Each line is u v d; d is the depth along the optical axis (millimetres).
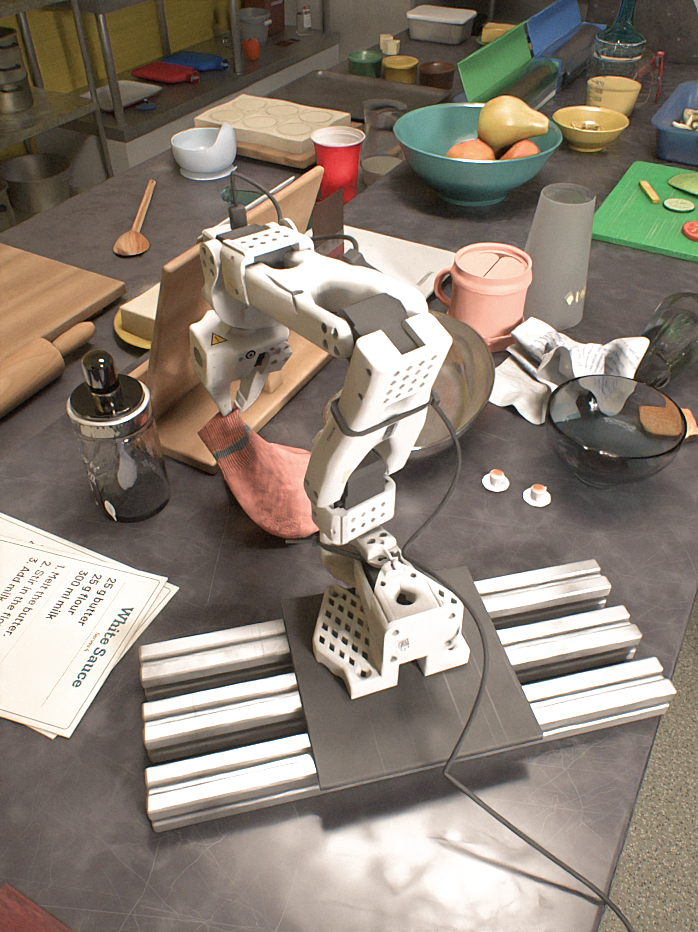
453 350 856
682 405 807
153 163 1550
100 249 1277
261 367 578
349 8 4213
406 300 416
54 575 634
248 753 491
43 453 750
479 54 1364
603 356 809
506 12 5297
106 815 492
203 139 1543
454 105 1233
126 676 567
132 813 493
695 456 748
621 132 1304
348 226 1076
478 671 529
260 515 640
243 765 488
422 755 484
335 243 871
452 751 462
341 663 515
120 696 555
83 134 3229
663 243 1057
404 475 727
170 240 1301
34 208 3144
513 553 656
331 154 1325
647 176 1228
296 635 550
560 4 1658
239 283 469
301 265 460
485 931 444
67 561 645
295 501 654
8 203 2974
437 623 469
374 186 1222
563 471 732
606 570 643
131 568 642
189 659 543
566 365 765
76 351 1056
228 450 622
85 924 446
